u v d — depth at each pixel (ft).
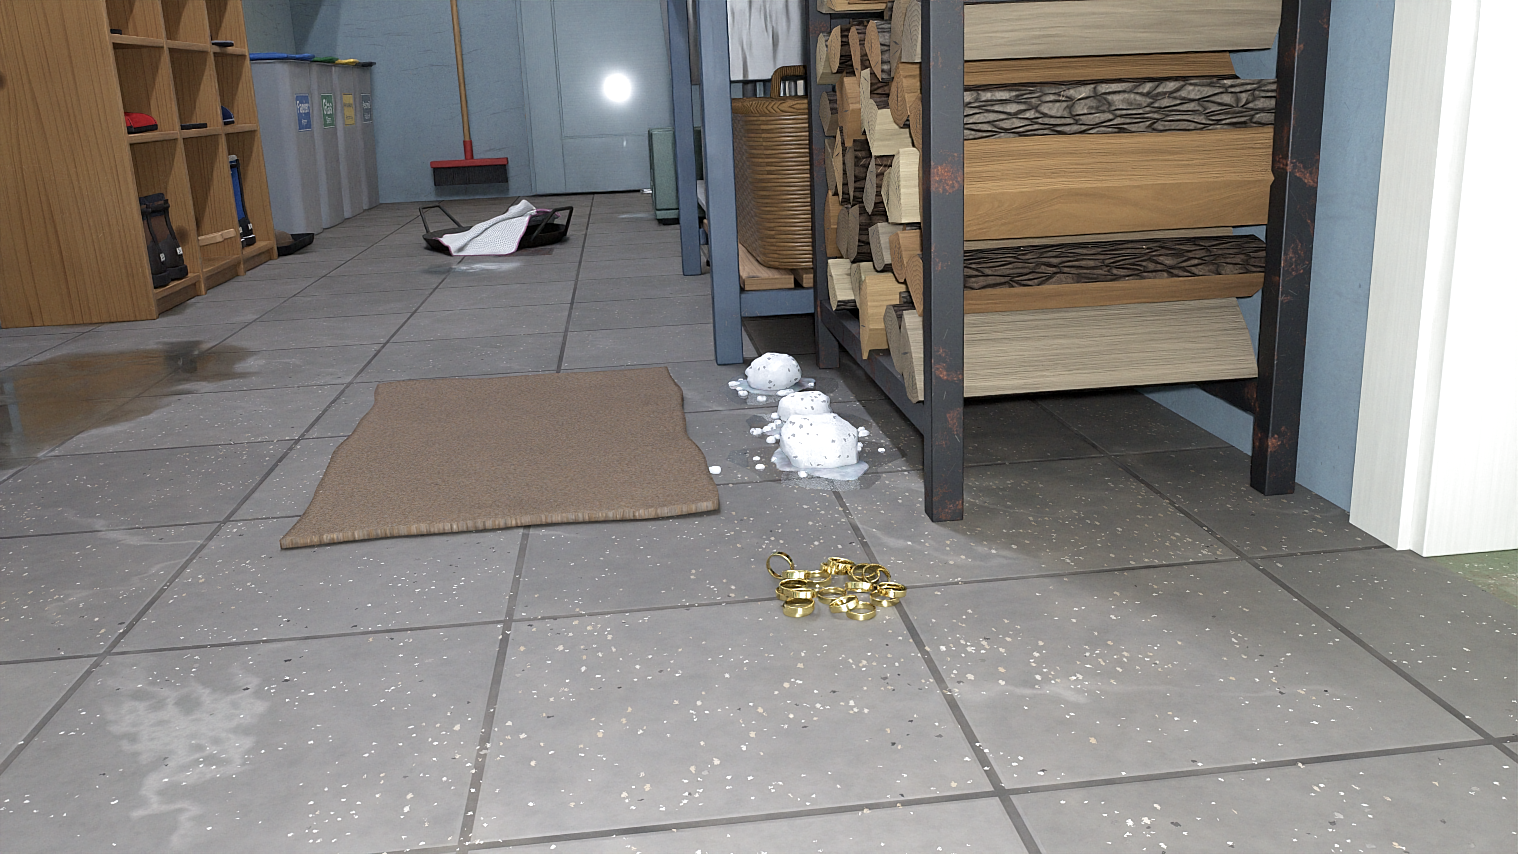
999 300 3.748
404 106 15.950
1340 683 2.647
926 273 3.555
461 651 2.979
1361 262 3.501
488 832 2.241
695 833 2.212
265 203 10.611
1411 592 3.083
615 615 3.148
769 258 6.201
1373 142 3.405
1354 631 2.886
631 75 15.839
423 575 3.465
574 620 3.128
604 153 16.017
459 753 2.515
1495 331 3.145
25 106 7.491
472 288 8.635
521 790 2.372
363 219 14.067
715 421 4.935
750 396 5.308
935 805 2.267
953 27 3.337
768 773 2.396
